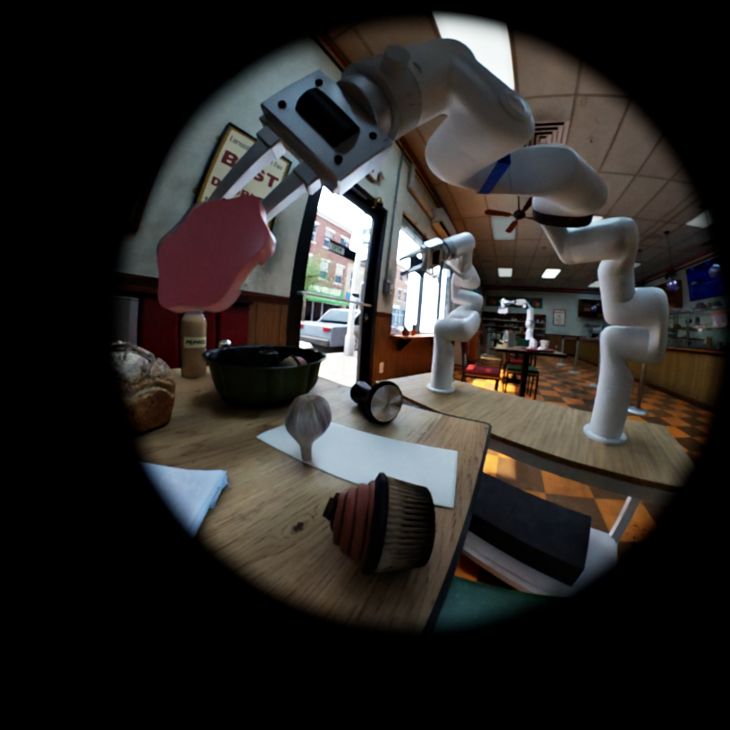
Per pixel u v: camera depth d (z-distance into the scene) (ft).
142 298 1.254
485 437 0.873
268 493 0.392
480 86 0.347
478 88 0.351
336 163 0.365
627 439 1.155
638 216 7.837
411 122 0.414
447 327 2.578
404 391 2.527
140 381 0.366
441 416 1.104
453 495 0.498
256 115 2.101
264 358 1.048
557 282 25.369
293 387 0.962
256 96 1.932
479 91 0.354
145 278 1.363
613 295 1.126
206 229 0.238
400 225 7.321
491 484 2.238
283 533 0.290
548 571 1.029
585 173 0.626
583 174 0.624
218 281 0.224
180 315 1.774
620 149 4.571
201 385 0.911
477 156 0.540
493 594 0.553
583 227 1.036
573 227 1.006
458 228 14.699
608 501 2.108
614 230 0.842
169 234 0.220
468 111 0.405
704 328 5.271
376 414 0.905
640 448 0.986
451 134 0.512
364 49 2.962
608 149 4.838
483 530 1.620
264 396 0.848
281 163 2.851
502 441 1.453
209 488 0.296
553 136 5.317
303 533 0.308
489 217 12.454
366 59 0.265
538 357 23.858
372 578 0.236
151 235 1.341
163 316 1.495
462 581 0.653
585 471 0.972
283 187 0.355
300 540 0.287
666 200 5.688
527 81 3.493
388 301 7.036
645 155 4.209
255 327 3.004
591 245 0.995
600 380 1.372
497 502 1.899
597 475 0.907
